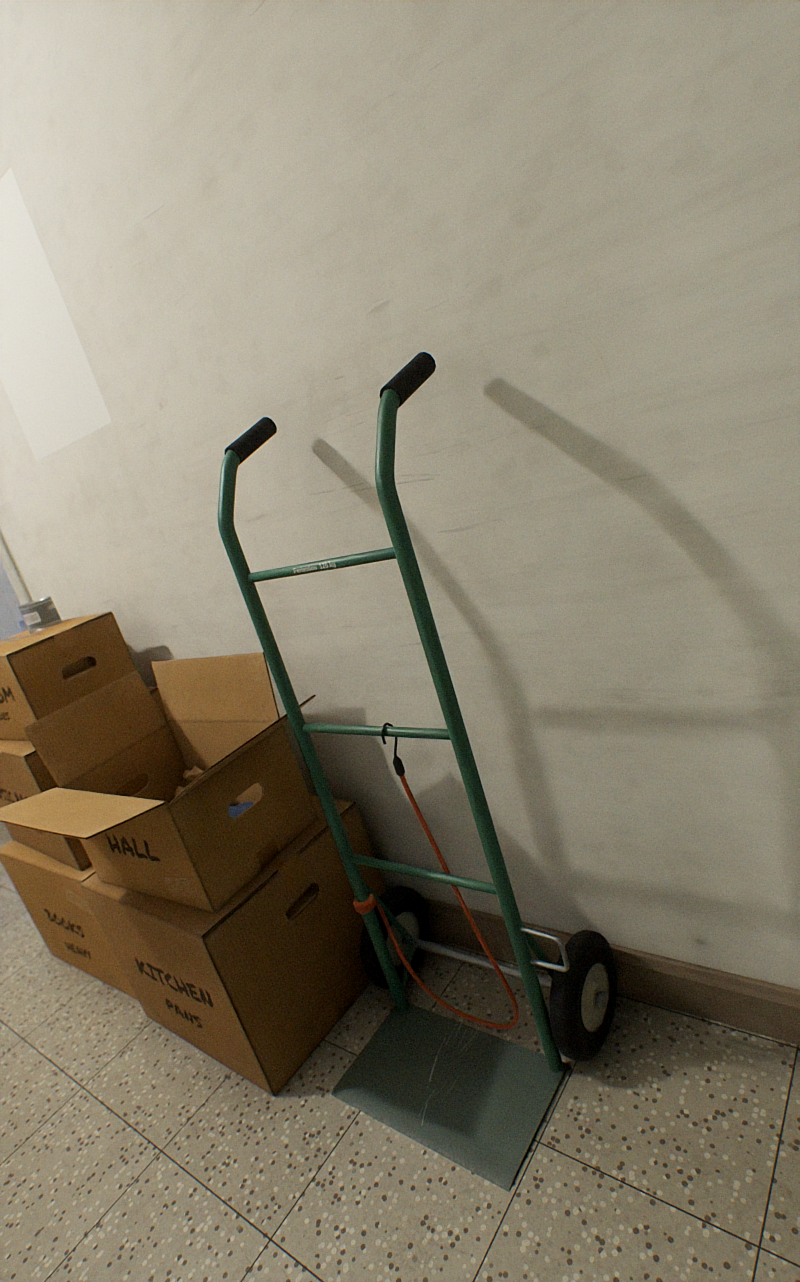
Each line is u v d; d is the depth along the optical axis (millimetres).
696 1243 850
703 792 982
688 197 711
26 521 1861
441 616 1136
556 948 1278
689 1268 829
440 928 1469
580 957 1083
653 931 1142
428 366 897
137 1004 1583
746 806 951
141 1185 1148
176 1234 1052
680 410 797
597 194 759
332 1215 1011
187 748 1554
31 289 1429
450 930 1451
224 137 1009
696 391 780
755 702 885
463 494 1016
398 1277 911
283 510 1255
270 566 1340
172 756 1557
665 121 697
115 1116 1299
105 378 1405
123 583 1693
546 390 880
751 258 701
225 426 1255
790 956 1007
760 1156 919
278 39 901
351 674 1328
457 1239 933
